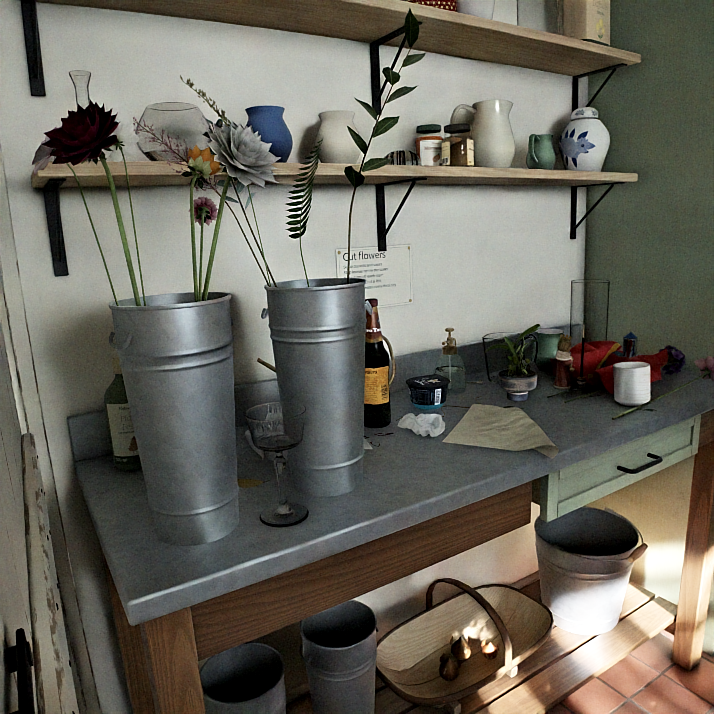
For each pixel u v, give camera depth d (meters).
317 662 1.151
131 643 1.192
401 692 1.267
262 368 1.330
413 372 1.540
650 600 1.745
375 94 1.363
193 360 0.741
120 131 0.828
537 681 1.443
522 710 1.355
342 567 0.891
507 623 1.576
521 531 1.922
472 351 1.641
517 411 1.273
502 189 1.631
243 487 0.980
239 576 0.752
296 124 1.277
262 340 1.319
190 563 0.759
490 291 1.668
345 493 0.947
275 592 0.834
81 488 1.062
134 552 0.790
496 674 1.309
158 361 0.729
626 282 1.749
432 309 1.566
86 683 1.224
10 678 0.316
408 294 1.512
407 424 1.230
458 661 1.393
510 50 1.431
